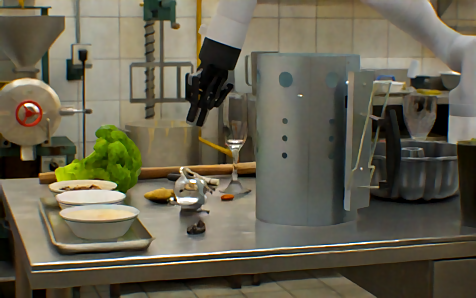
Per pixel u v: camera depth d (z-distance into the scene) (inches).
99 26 178.43
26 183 83.32
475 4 200.79
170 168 85.87
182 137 165.82
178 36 183.06
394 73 196.15
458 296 64.39
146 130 164.75
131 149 77.13
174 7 159.58
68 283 56.42
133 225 65.35
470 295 64.66
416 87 184.31
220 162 186.14
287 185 66.52
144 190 80.24
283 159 66.43
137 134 165.71
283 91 65.86
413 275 66.30
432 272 63.83
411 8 83.81
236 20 71.84
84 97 166.30
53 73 177.04
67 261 56.38
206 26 74.90
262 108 67.51
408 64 197.94
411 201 75.86
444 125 182.26
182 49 183.61
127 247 58.72
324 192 66.37
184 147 166.33
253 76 170.49
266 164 67.52
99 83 179.77
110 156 75.69
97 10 177.95
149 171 85.06
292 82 65.49
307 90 65.33
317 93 65.37
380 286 71.45
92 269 56.74
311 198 66.29
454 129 88.34
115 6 178.83
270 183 67.35
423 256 63.16
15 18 150.12
